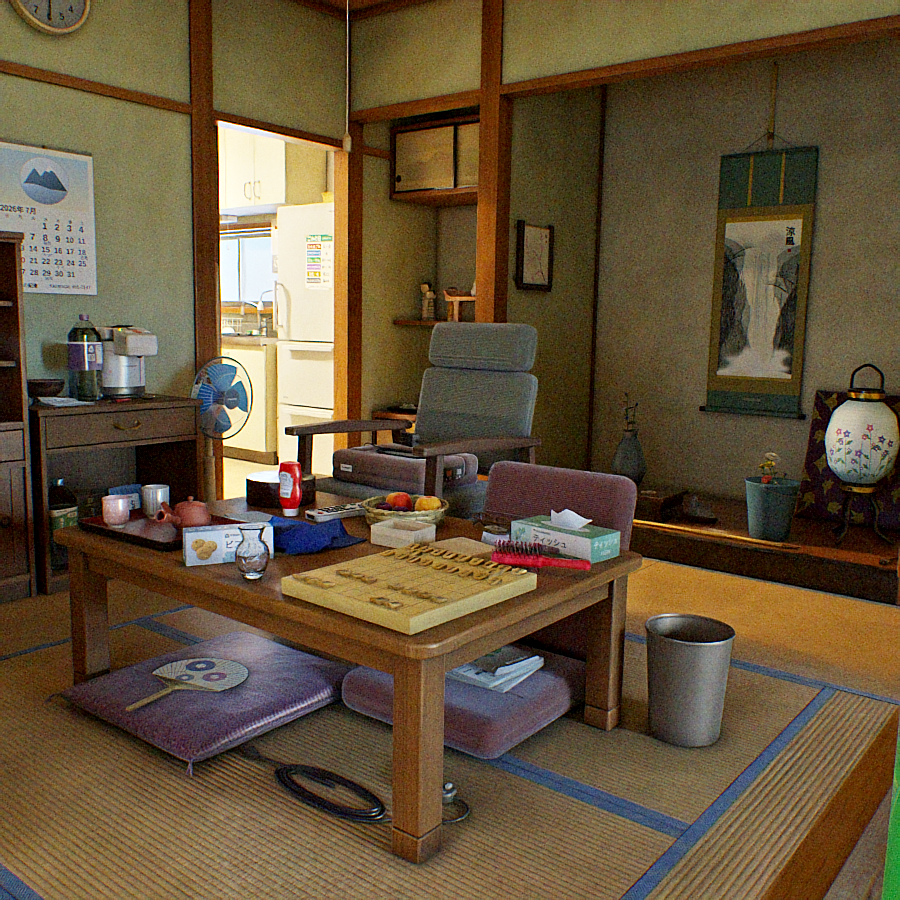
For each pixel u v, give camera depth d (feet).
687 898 5.198
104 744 6.925
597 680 7.322
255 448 20.208
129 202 12.593
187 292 13.491
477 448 9.306
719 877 5.403
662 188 15.624
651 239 15.844
